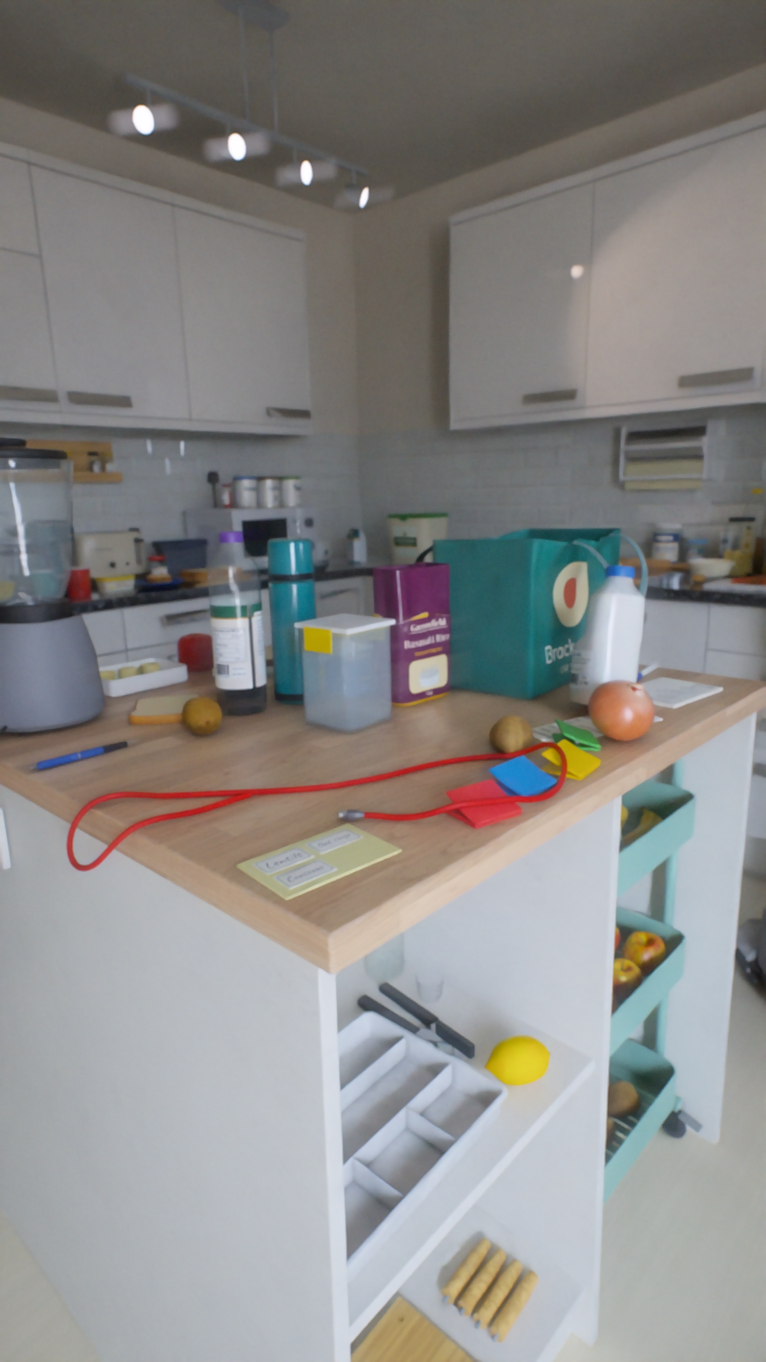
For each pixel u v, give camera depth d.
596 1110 1.080
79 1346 1.194
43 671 1.082
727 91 2.632
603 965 1.025
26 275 2.473
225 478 3.464
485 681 1.255
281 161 3.162
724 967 1.428
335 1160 0.666
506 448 3.442
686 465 2.861
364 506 4.098
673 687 1.258
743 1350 1.169
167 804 0.845
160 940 0.794
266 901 0.643
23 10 2.184
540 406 2.949
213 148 3.035
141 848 0.775
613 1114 1.432
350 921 0.609
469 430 3.321
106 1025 0.932
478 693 1.267
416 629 1.179
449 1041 1.061
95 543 2.858
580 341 2.795
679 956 1.379
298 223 3.571
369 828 0.773
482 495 3.575
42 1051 1.108
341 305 3.823
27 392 2.497
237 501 3.209
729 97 2.631
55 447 2.910
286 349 3.233
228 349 3.034
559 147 3.044
